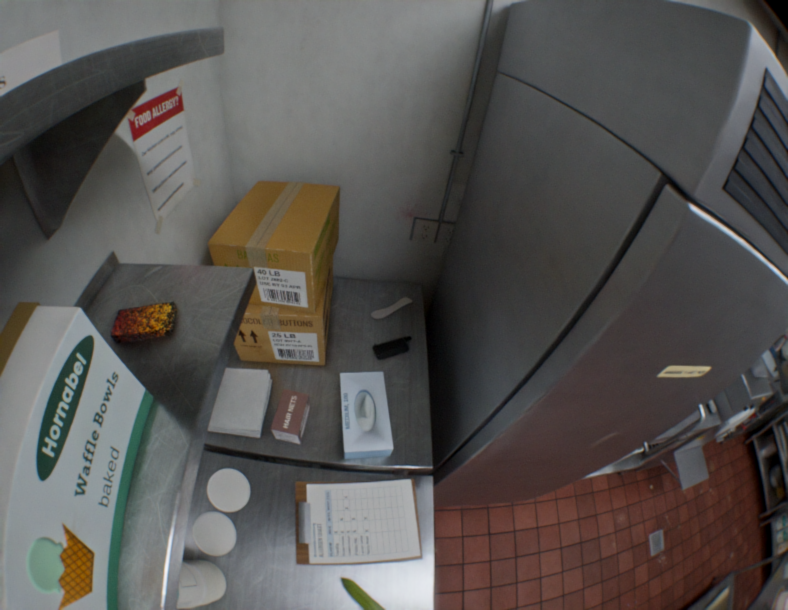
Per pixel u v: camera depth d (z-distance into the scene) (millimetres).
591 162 340
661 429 681
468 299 876
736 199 161
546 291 474
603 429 613
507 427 571
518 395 542
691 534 1255
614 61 239
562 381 427
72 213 330
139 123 430
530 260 532
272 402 912
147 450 289
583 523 1457
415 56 652
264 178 957
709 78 110
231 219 740
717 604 605
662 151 209
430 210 1044
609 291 324
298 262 701
